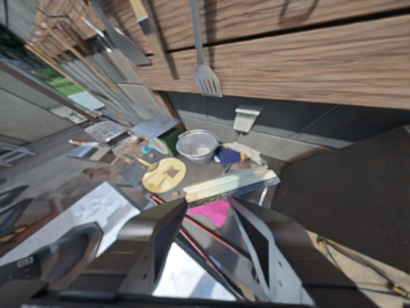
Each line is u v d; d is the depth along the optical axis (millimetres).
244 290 622
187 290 242
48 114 2247
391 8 92
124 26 224
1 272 216
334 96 161
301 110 254
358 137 246
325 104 221
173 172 481
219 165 483
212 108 402
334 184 192
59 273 258
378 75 125
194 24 145
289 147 387
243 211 73
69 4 286
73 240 305
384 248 106
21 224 943
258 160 441
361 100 151
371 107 191
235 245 285
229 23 147
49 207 1113
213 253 279
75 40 360
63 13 321
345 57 125
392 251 101
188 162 517
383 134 168
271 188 383
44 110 2181
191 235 311
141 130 407
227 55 181
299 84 168
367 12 98
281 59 153
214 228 317
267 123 338
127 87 590
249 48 159
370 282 201
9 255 328
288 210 257
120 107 1049
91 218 381
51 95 1426
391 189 125
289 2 112
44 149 2020
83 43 363
